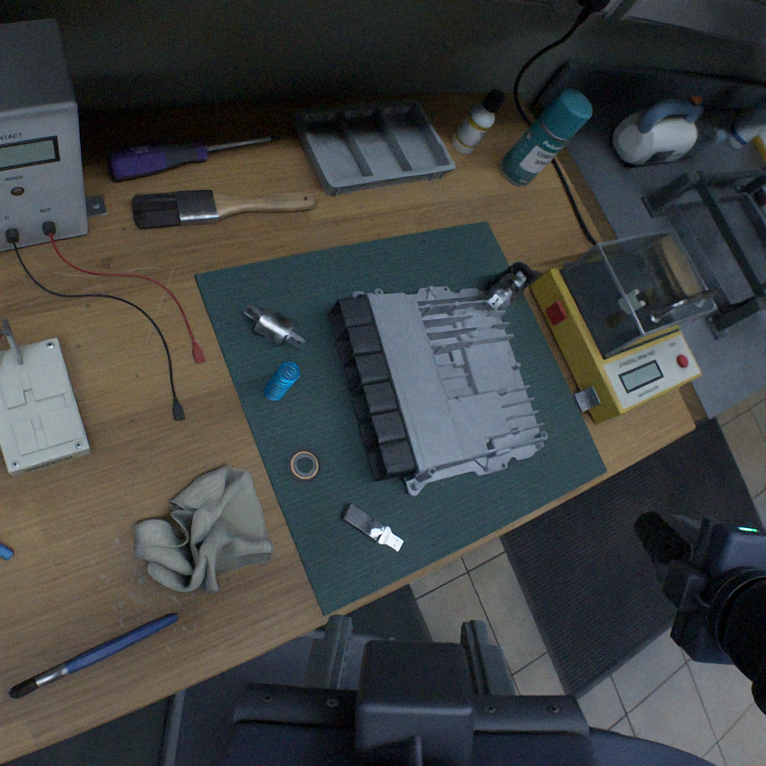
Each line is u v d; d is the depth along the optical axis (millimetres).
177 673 469
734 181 1115
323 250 658
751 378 913
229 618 500
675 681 1674
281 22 604
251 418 565
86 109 602
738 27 865
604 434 732
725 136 1061
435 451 580
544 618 1575
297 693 183
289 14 598
